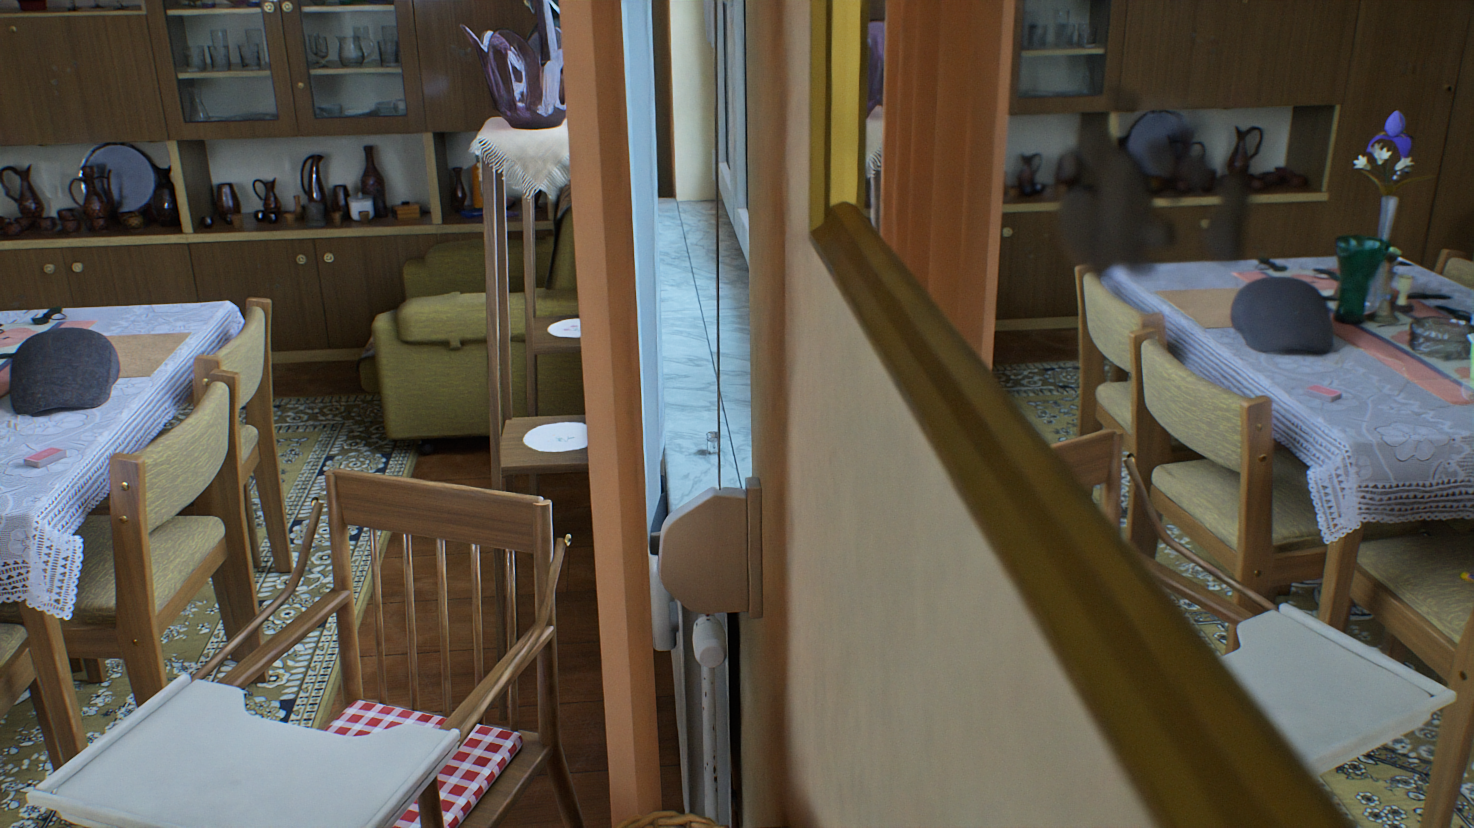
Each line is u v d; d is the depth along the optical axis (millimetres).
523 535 1736
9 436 2430
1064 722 473
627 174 1112
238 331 3284
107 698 2909
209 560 2728
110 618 2412
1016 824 542
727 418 2138
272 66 4612
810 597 1175
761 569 1629
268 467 3320
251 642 2909
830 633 1059
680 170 3653
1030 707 514
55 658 2240
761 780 1802
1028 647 513
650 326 1560
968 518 596
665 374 2340
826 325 998
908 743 761
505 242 2684
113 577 2507
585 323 1106
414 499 1774
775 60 1235
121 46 4539
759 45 1366
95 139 4649
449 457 4157
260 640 2909
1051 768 491
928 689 700
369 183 5021
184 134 4672
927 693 703
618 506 1161
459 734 1496
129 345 2914
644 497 1329
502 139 2400
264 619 1738
